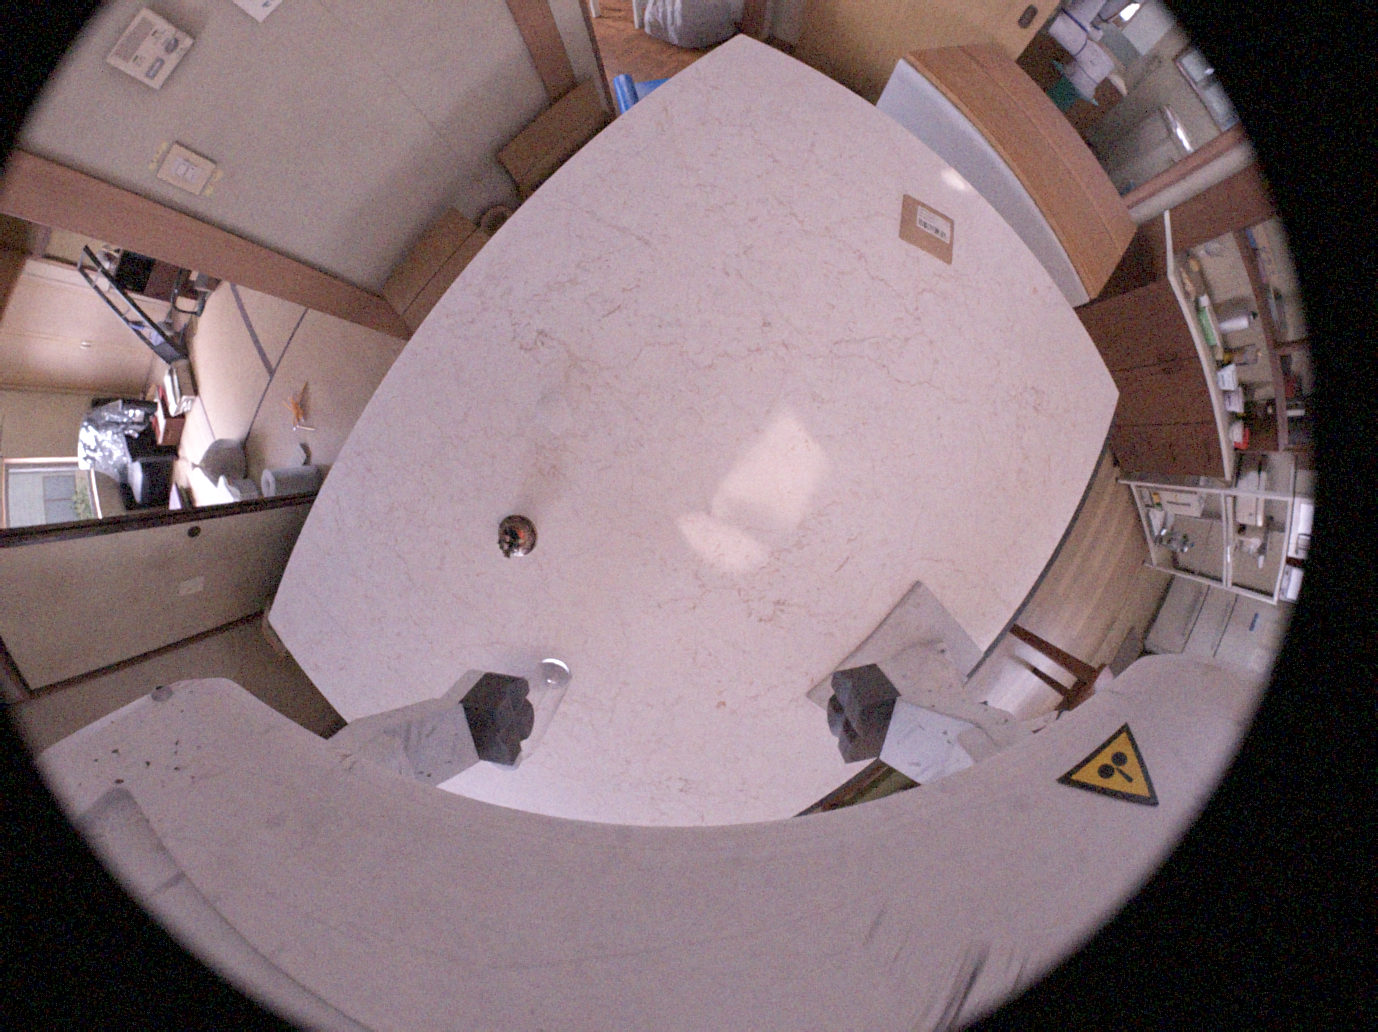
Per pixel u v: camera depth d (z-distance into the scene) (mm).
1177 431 518
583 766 593
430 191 885
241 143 356
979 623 501
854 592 540
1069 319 471
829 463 550
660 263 585
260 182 458
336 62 390
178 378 1719
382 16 371
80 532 282
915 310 530
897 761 51
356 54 408
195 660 807
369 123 576
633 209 591
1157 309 444
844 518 545
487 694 72
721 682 565
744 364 568
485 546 616
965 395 517
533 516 606
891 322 536
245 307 1718
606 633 589
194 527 763
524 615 607
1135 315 562
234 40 174
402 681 644
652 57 1388
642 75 1392
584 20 704
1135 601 940
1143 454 777
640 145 591
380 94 536
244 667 1026
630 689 583
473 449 620
